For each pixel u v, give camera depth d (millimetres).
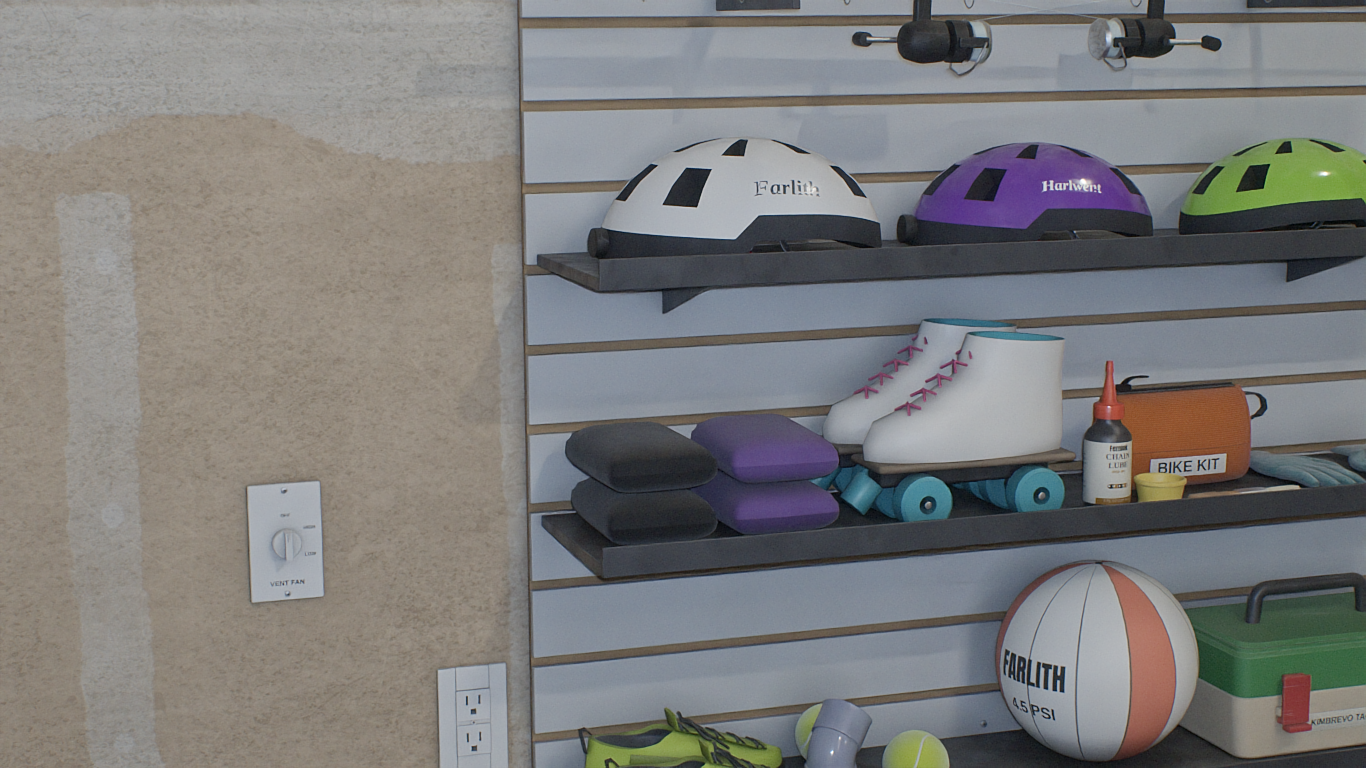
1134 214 2108
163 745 2096
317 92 2048
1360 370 2444
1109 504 2143
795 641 2274
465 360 2133
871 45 2198
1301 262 2364
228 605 2095
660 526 2009
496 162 2112
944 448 2073
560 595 2182
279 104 2038
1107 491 2141
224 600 2093
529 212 2112
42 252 1991
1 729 2045
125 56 1988
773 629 2262
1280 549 2446
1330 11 2360
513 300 2139
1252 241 2121
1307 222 2332
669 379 2184
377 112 2068
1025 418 2102
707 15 2138
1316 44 2361
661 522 2010
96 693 2068
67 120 1980
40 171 1980
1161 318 2363
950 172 2144
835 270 1986
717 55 2148
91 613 2055
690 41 2137
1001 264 2038
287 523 2095
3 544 2020
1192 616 2352
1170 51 2306
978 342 2093
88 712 2068
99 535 2046
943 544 2064
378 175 2078
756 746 2196
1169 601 2220
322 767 2150
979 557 2326
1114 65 2287
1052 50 2262
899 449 2070
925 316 2263
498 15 2091
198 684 2098
